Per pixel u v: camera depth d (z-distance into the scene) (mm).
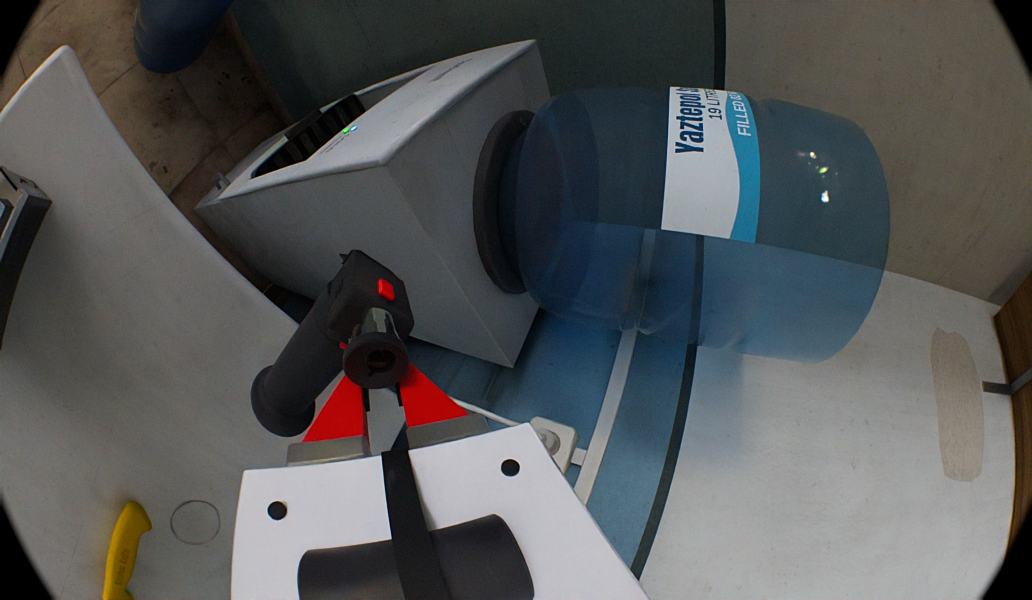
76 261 75
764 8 241
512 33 432
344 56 555
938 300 305
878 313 374
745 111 183
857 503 229
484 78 270
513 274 369
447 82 280
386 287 153
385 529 67
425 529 61
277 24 495
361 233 290
